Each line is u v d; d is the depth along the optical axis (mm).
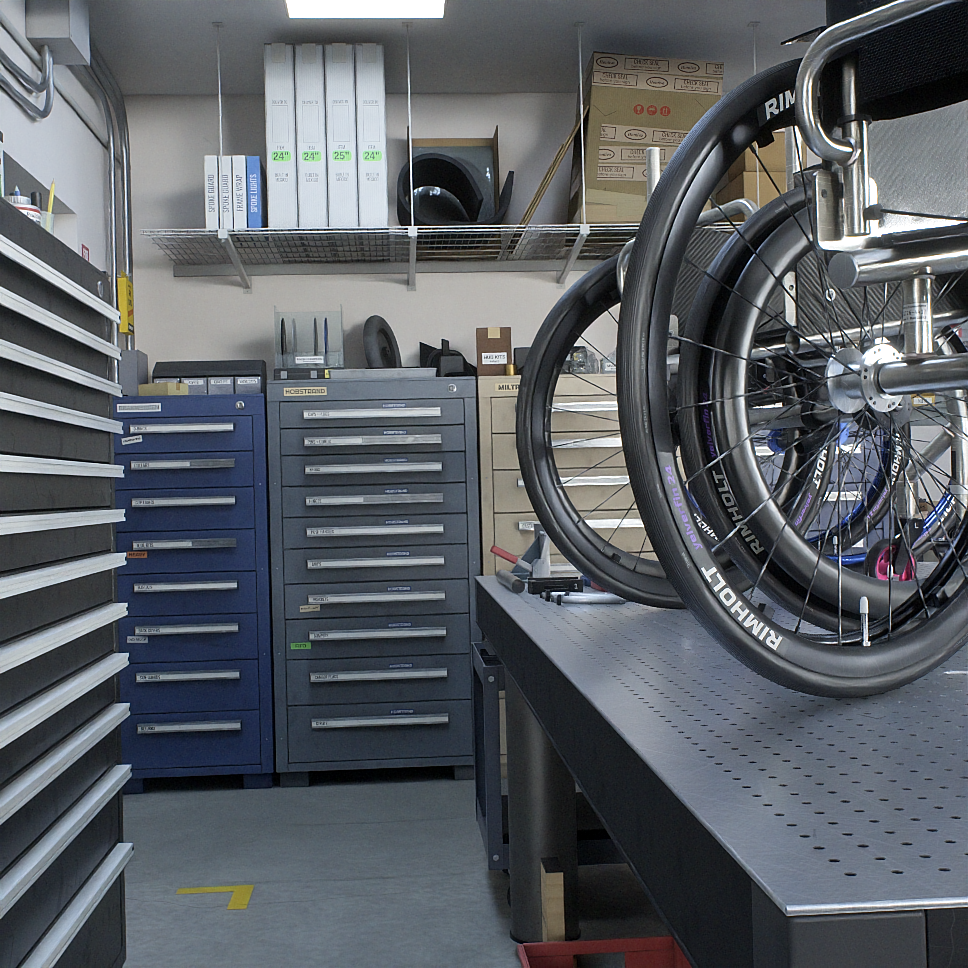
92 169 4759
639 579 2093
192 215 5357
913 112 1127
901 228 1195
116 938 2462
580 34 4839
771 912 660
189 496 4620
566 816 2875
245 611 4630
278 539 4639
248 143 5375
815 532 4778
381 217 4722
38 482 2003
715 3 4592
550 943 2515
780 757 968
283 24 4666
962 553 1350
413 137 5423
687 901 860
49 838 1970
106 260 4955
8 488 1847
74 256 2263
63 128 4344
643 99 4803
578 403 4691
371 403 4667
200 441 4624
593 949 2521
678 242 1079
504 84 5347
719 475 1569
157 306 5344
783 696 1241
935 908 638
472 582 4686
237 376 4942
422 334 5420
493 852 3123
